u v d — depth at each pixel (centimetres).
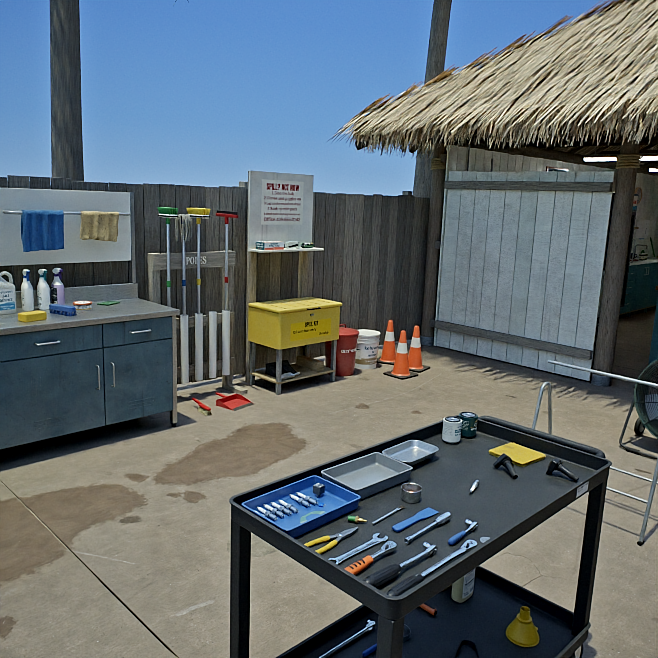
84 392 420.7
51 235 438.0
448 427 247.0
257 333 571.8
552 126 576.8
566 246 644.0
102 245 476.8
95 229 458.6
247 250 574.0
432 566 159.9
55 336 401.1
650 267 1075.0
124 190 499.3
